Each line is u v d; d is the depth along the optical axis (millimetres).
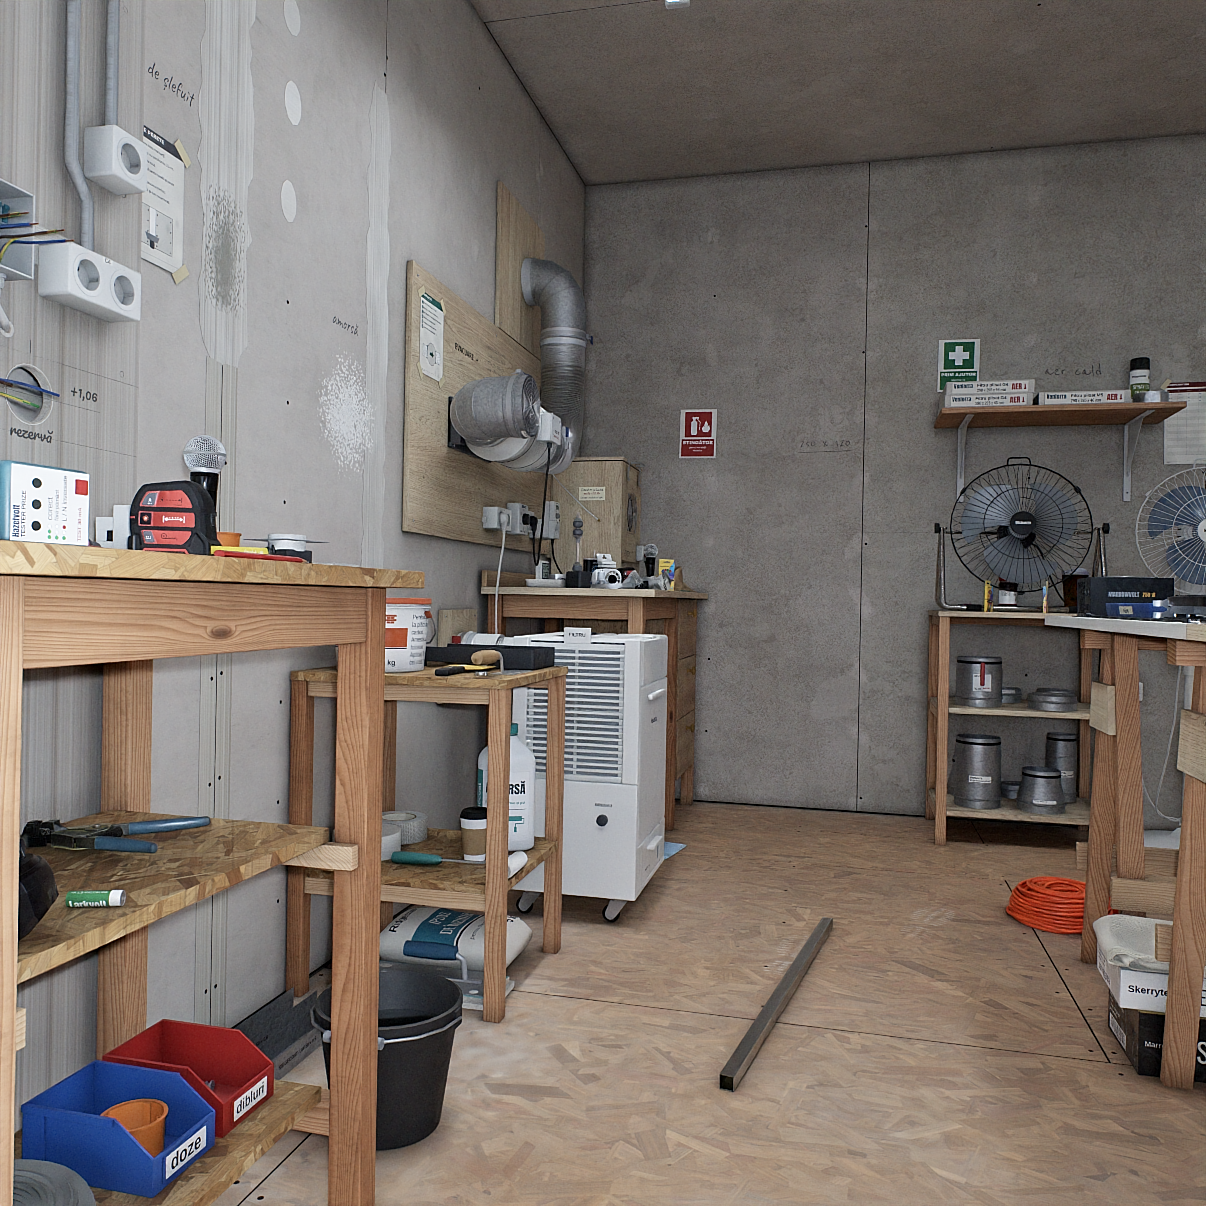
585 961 2224
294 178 1985
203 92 1702
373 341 2325
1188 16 2874
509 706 1913
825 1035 1867
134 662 1340
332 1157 1258
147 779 1369
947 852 3270
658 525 4059
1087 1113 1597
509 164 3220
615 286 4106
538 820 2496
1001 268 3742
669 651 3505
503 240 3134
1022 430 3722
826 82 3277
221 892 1795
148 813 1318
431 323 2599
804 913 2598
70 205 1289
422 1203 1327
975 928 2504
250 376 1853
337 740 1258
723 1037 1850
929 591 3801
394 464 2447
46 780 1268
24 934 812
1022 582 3484
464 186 2852
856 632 3867
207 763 1749
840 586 3882
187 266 1671
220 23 1743
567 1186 1372
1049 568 3484
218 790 1781
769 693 3948
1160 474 3607
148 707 1369
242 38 1807
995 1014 1978
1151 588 2083
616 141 3728
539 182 3530
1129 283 3634
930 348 3803
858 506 3866
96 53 1328
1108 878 2225
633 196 4089
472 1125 1525
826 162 3871
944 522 3789
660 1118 1556
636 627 2926
